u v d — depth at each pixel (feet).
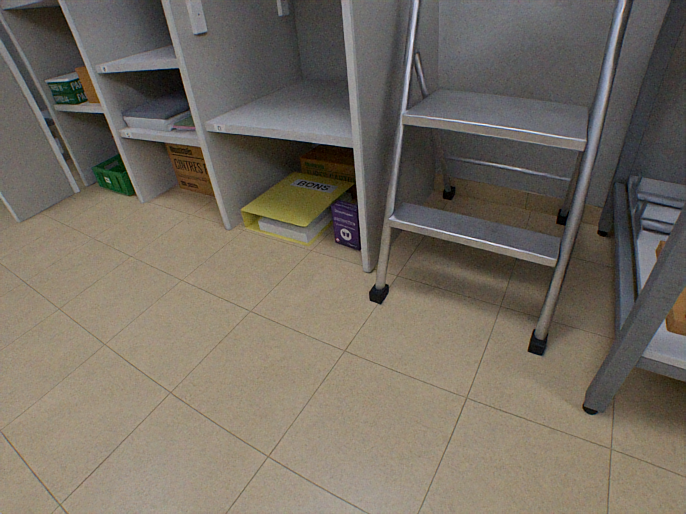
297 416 2.541
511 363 2.731
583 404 2.367
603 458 2.085
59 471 2.252
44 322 3.438
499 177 4.356
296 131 3.220
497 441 2.269
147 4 4.472
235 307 3.448
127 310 3.508
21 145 5.033
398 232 4.112
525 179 4.203
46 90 5.126
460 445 2.279
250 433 2.453
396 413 2.506
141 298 3.637
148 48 4.678
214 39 3.537
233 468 2.258
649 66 2.813
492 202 4.557
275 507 2.056
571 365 2.650
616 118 3.348
